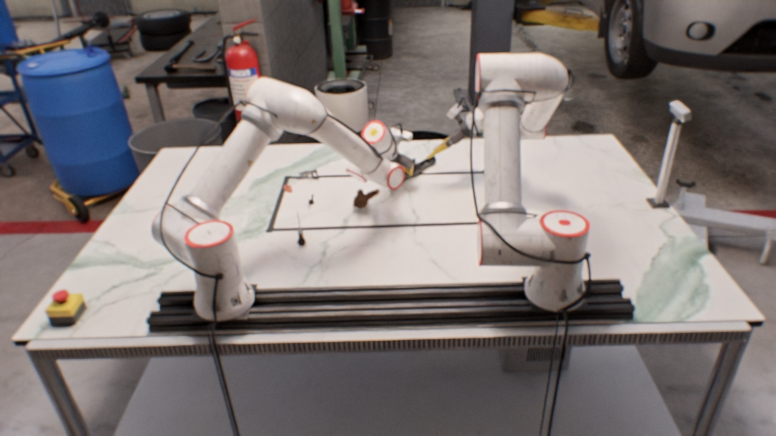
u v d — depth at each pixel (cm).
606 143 234.9
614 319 145.0
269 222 190.6
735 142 427.7
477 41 474.5
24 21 871.7
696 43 303.0
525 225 136.9
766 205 350.3
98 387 242.7
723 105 491.2
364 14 613.9
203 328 146.1
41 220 362.8
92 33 790.8
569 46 660.6
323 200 202.1
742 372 238.4
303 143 371.9
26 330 148.9
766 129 445.9
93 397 238.1
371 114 499.5
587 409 196.6
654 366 242.7
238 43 267.7
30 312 286.1
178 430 194.7
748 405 224.1
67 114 337.4
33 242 341.0
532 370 212.2
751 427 215.4
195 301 144.7
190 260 138.0
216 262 136.1
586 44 665.4
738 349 151.1
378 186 209.6
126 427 196.4
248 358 222.3
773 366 240.6
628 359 215.6
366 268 167.1
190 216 144.7
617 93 524.3
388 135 185.8
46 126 342.4
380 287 152.9
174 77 319.7
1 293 300.0
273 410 200.6
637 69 357.8
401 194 204.0
